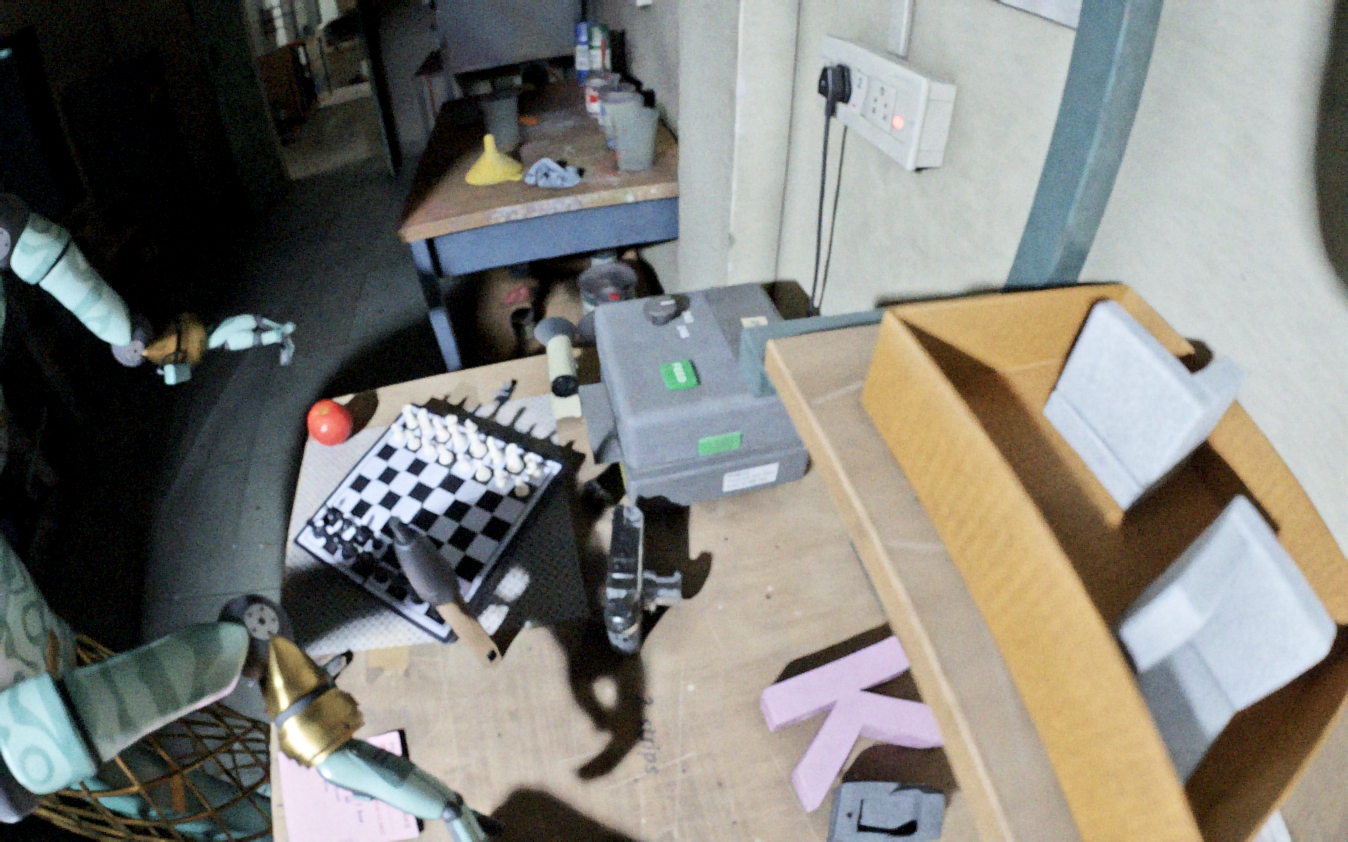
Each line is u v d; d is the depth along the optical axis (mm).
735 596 572
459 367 1276
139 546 1433
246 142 2873
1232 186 186
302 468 682
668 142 1245
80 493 1567
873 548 204
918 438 206
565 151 1222
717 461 596
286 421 1845
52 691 143
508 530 594
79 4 1528
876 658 480
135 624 1234
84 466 1669
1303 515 142
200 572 1397
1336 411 146
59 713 139
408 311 2268
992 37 330
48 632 293
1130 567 180
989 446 166
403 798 273
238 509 1571
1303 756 78
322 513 602
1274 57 127
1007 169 369
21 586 267
